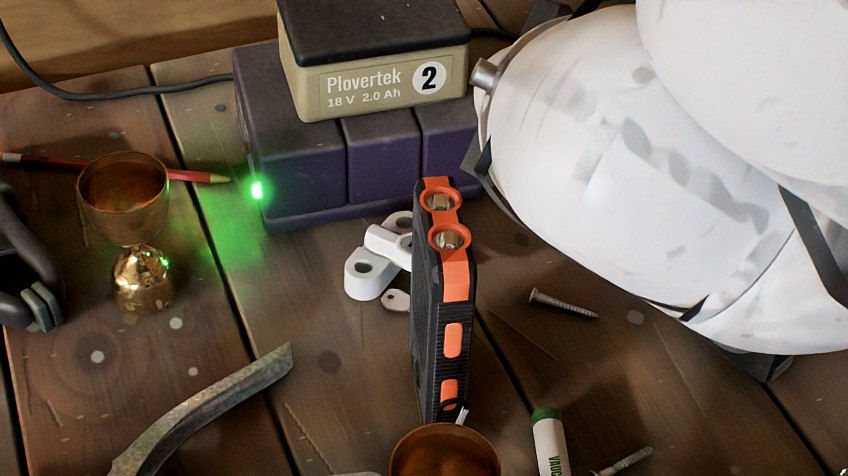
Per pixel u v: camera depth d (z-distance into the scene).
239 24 0.965
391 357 0.693
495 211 0.785
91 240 0.752
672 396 0.679
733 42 0.236
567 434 0.657
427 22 0.719
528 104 0.326
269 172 0.717
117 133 0.828
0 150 0.811
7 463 0.630
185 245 0.752
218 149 0.820
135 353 0.687
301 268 0.742
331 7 0.727
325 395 0.671
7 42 0.816
